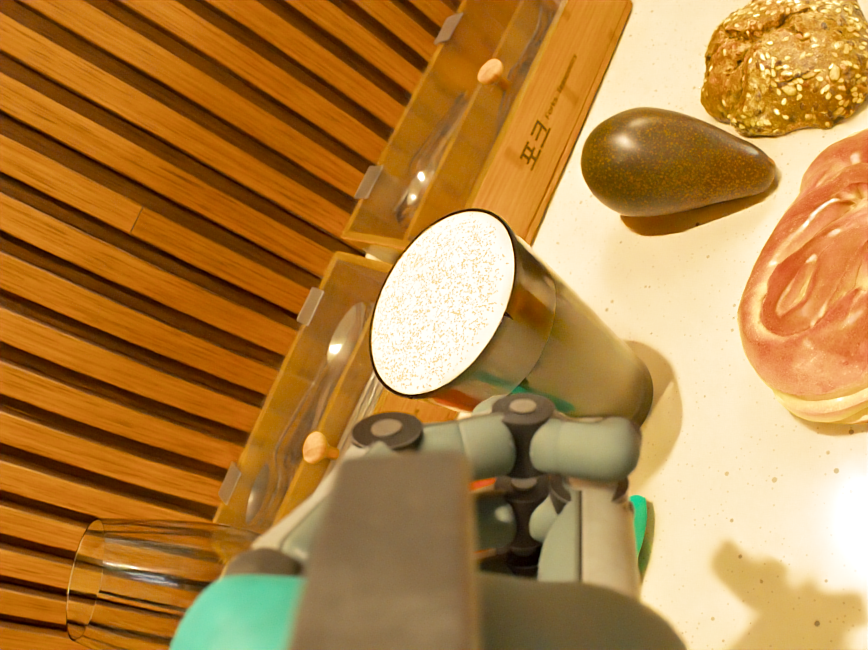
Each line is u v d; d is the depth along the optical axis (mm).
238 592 74
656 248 364
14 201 430
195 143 506
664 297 347
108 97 454
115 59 461
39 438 478
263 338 584
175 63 479
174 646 75
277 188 559
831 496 237
